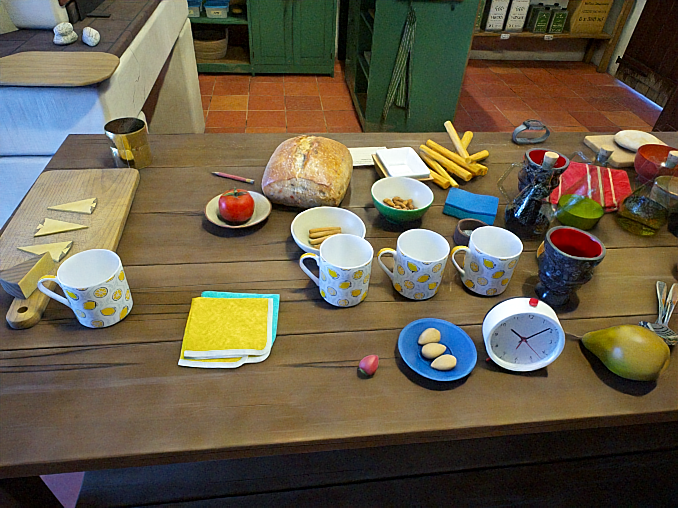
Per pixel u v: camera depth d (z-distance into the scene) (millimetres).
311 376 630
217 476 826
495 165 1106
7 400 580
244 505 791
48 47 1307
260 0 3217
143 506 783
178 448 545
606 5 3726
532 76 3870
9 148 1248
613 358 625
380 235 876
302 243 774
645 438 925
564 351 686
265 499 801
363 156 1089
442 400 612
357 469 848
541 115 3259
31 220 827
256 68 3501
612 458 889
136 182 949
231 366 631
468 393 623
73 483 1232
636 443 916
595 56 4203
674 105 2825
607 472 868
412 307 738
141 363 632
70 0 1459
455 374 625
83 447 540
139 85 1497
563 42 4133
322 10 3303
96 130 1243
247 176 1011
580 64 4182
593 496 833
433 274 714
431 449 884
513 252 762
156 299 723
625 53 3787
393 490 823
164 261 790
